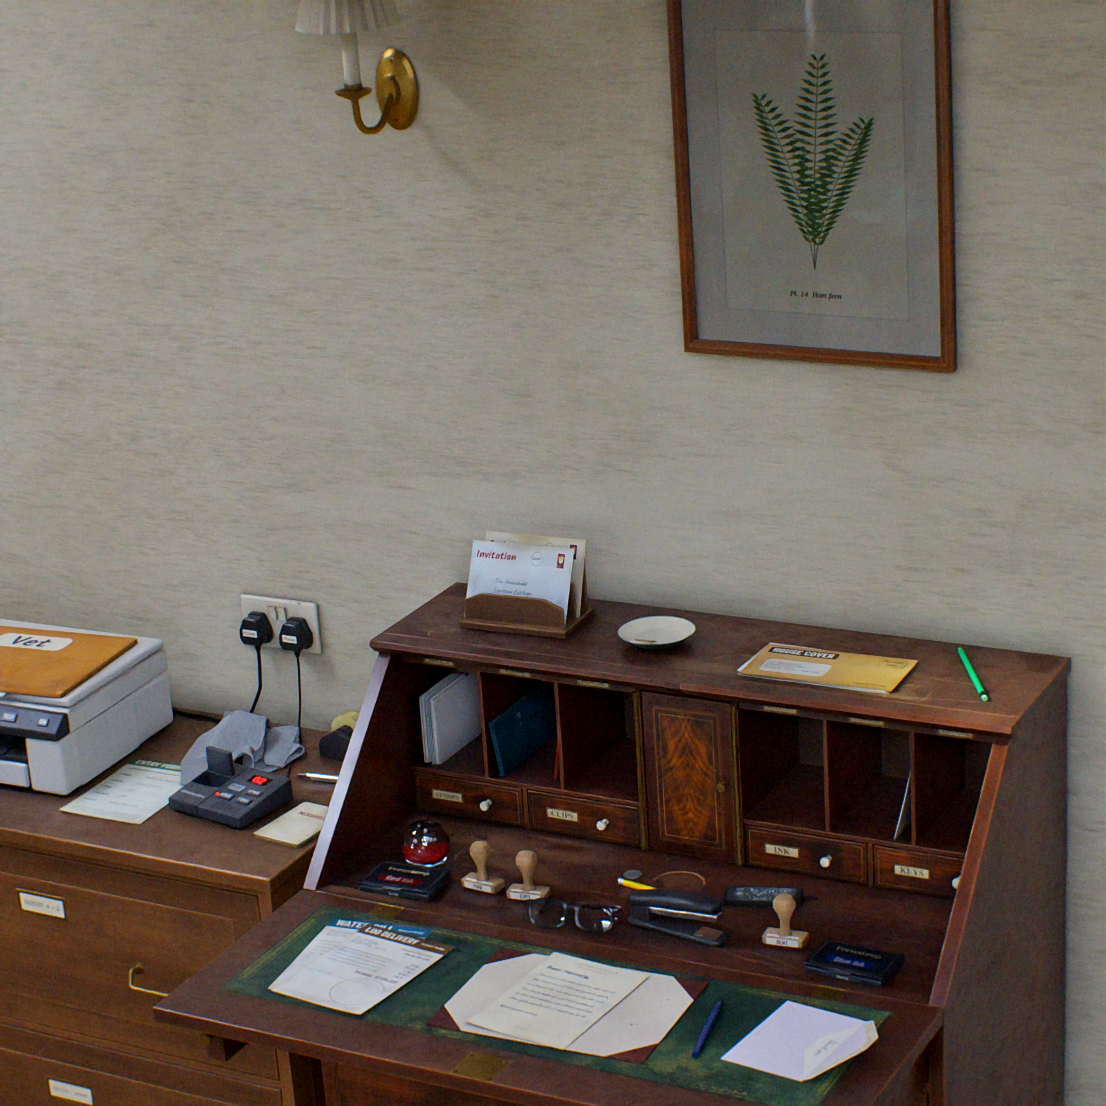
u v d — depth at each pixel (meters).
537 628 3.886
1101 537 3.623
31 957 4.154
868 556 3.801
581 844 3.890
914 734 3.595
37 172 4.275
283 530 4.280
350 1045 3.386
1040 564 3.679
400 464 4.129
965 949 3.423
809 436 3.782
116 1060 4.143
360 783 3.885
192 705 4.495
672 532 3.940
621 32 3.709
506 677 3.971
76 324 4.340
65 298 4.333
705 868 3.790
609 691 3.993
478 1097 3.788
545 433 3.987
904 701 3.575
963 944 3.413
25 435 4.471
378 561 4.211
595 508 3.989
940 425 3.681
